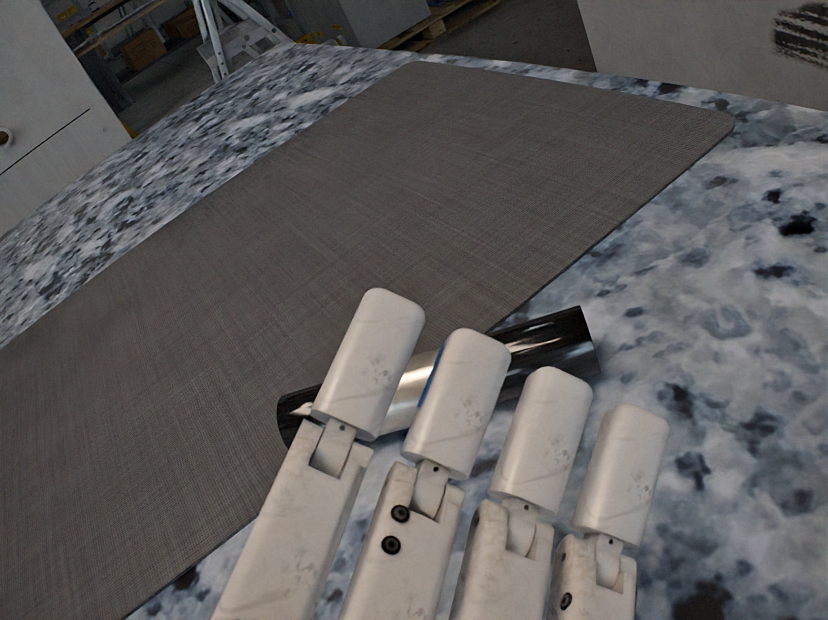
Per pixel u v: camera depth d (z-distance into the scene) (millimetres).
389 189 435
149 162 765
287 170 539
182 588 254
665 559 187
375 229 403
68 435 375
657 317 260
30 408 422
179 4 7667
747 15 753
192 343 392
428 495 121
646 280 279
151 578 262
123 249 576
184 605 247
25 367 476
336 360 126
